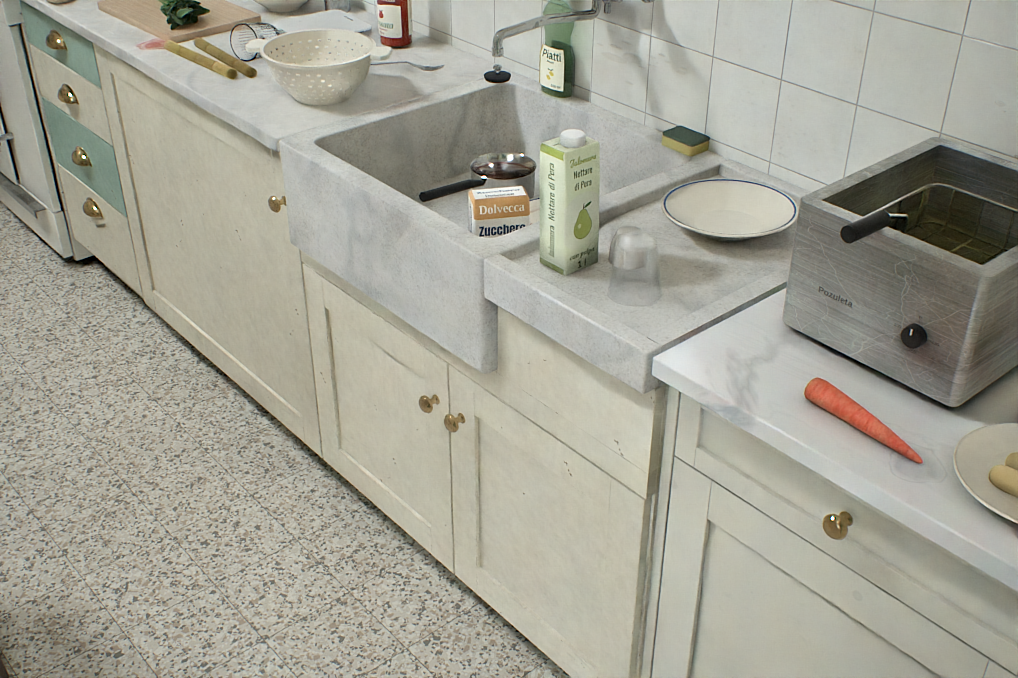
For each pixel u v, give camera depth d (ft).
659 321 5.320
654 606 5.896
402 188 7.605
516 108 7.903
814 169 6.354
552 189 5.531
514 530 6.679
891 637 4.675
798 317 5.059
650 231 6.127
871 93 5.907
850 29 5.869
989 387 4.814
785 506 4.879
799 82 6.225
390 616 7.572
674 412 5.221
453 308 6.117
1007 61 5.300
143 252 9.814
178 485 8.679
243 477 8.761
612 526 5.842
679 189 6.290
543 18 6.673
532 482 6.337
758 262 5.805
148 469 8.837
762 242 5.995
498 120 7.944
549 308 5.451
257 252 8.069
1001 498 4.173
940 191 5.411
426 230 6.047
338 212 6.720
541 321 5.539
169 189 8.916
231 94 7.610
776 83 6.345
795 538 4.903
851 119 6.055
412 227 6.144
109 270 11.445
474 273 5.840
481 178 7.402
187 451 9.025
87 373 9.926
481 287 5.845
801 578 4.964
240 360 9.052
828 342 4.978
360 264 6.739
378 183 6.465
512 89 7.857
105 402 9.569
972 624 4.326
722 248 5.944
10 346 10.277
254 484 8.693
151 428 9.273
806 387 4.674
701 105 6.823
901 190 5.266
